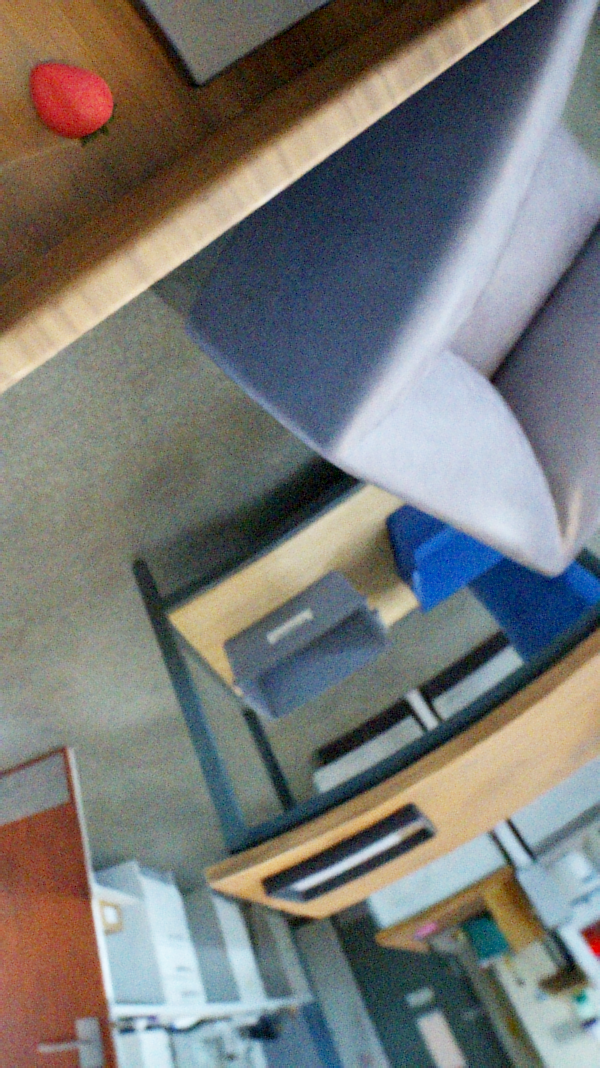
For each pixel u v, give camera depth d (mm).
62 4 158
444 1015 2436
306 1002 2806
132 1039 1667
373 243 519
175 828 2289
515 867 1183
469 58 434
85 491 1366
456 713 671
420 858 837
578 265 677
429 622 1752
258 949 2939
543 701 559
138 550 1456
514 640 1258
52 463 1328
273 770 1314
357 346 501
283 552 1239
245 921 3186
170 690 1738
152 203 153
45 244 190
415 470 518
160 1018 1735
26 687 1675
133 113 173
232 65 157
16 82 168
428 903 1272
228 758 2001
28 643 1584
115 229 157
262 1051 2590
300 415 549
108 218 171
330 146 132
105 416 1285
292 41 163
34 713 1740
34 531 1408
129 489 1372
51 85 149
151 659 1656
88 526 1412
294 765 2113
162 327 1205
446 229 429
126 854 2398
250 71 168
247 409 1301
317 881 746
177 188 149
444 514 547
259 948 2942
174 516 1417
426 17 125
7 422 1278
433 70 123
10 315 158
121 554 1458
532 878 1087
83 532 1419
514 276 661
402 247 478
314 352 558
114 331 1204
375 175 543
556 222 633
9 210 185
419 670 1895
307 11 149
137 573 1436
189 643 1350
